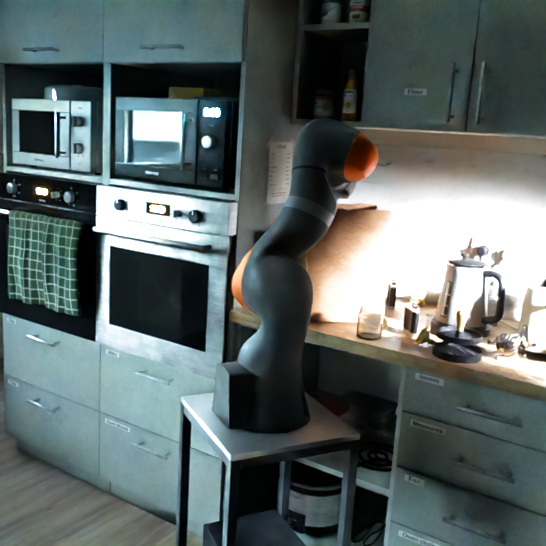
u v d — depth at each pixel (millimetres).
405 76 2034
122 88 2422
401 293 2486
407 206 2428
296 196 1784
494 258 2272
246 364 1778
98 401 2607
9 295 2683
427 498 1902
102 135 2507
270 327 1722
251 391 1765
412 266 2448
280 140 2269
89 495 2721
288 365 1767
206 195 2201
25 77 2770
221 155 2143
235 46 2037
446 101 1975
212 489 2333
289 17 2197
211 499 2342
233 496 1649
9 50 2625
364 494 2628
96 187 2423
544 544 1734
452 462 1798
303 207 1764
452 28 1938
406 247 2451
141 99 2300
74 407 2694
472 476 1819
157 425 2442
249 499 2438
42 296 2591
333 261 2080
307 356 2627
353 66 2461
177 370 2350
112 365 2535
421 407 1875
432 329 2096
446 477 1861
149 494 2515
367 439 2327
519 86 1857
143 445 2498
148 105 2286
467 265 2016
